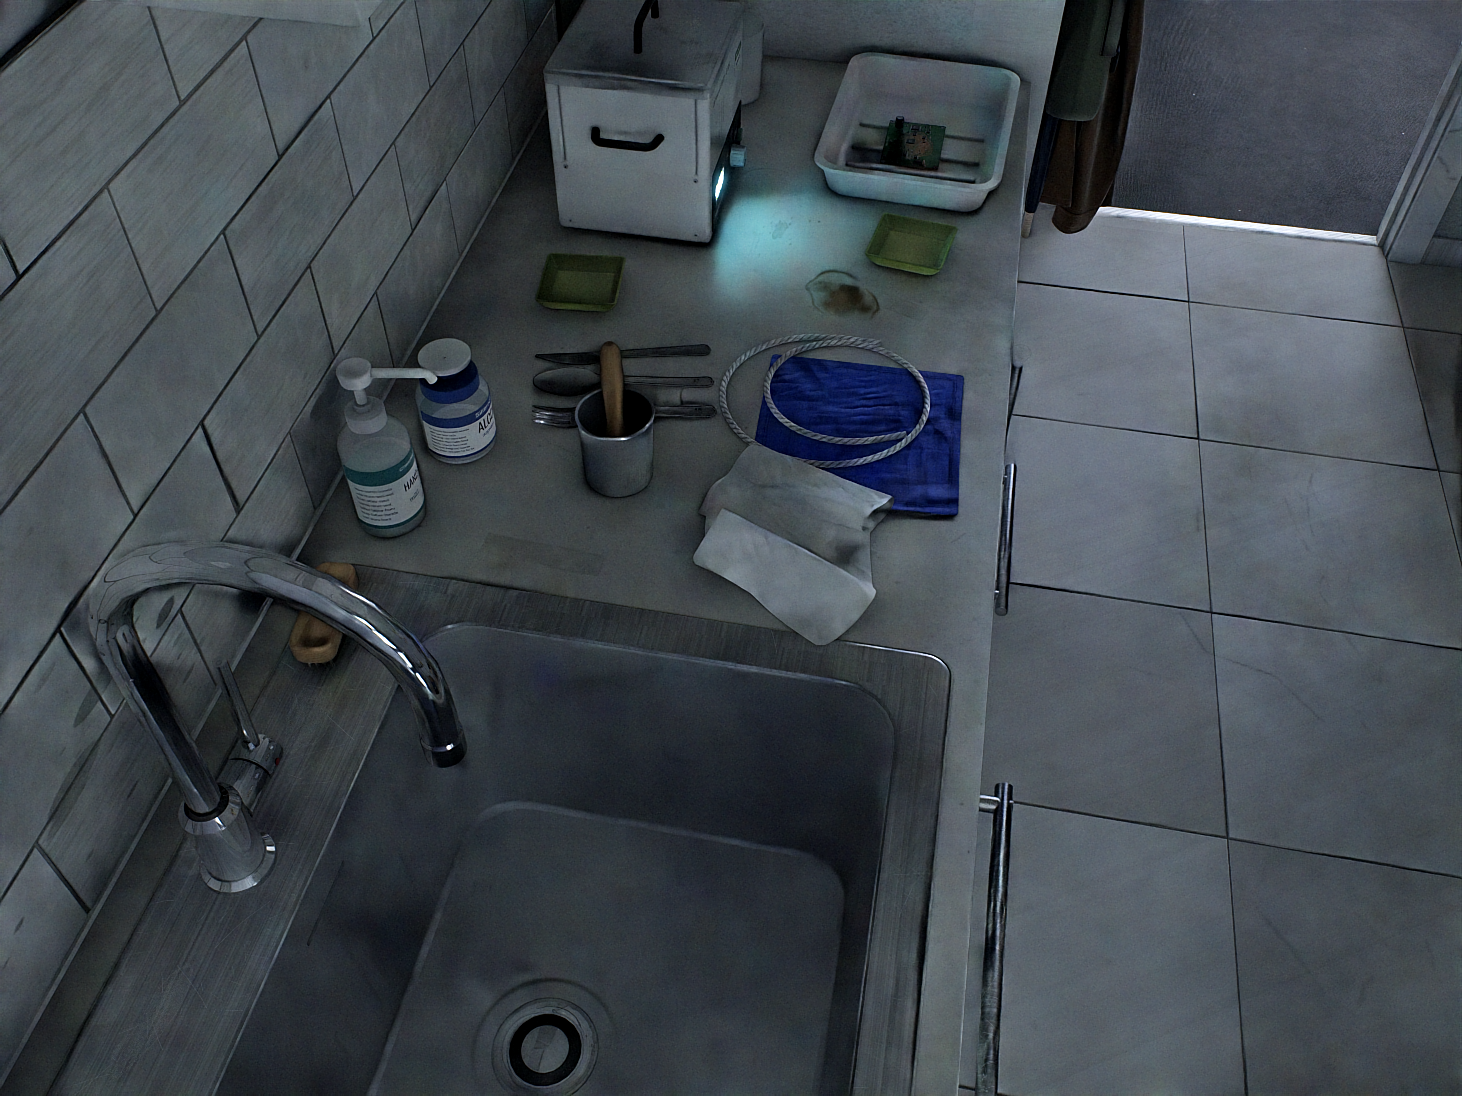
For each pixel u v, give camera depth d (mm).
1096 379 2684
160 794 976
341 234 1141
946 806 976
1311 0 3836
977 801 979
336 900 979
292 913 915
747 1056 1099
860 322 1365
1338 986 1816
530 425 1256
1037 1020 1781
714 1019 1120
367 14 706
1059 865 1939
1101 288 2891
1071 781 2037
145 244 860
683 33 1376
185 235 904
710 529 1086
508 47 1491
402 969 1122
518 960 1155
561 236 1467
